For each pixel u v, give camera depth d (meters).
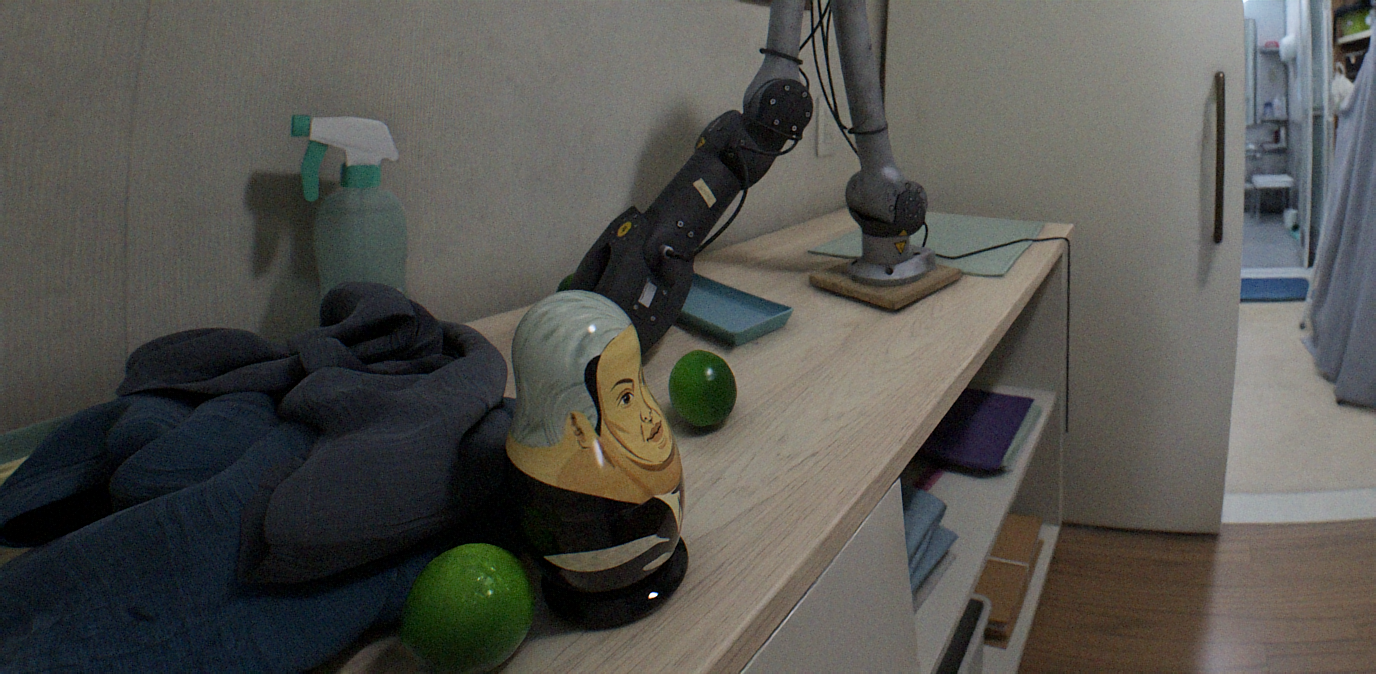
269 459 0.092
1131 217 1.157
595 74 0.568
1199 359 1.084
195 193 0.163
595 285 0.394
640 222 0.426
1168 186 1.154
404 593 0.101
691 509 0.234
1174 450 1.056
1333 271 1.961
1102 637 0.724
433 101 0.362
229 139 0.189
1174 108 1.176
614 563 0.148
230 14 0.195
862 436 0.352
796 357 0.462
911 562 0.486
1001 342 1.060
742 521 0.237
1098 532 1.035
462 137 0.389
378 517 0.103
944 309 0.628
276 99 0.224
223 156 0.184
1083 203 1.178
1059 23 1.244
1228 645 0.686
